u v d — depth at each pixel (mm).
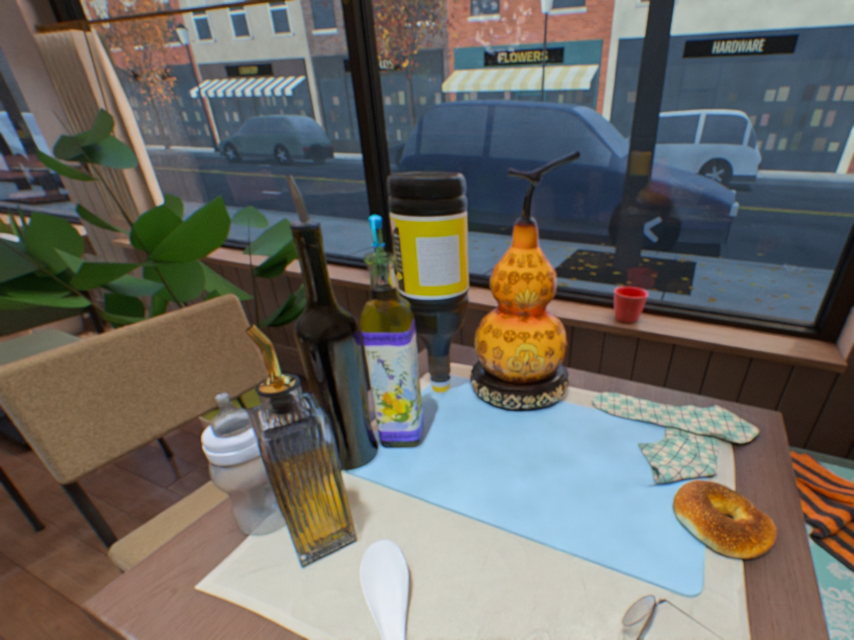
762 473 575
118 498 1510
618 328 1421
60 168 1162
